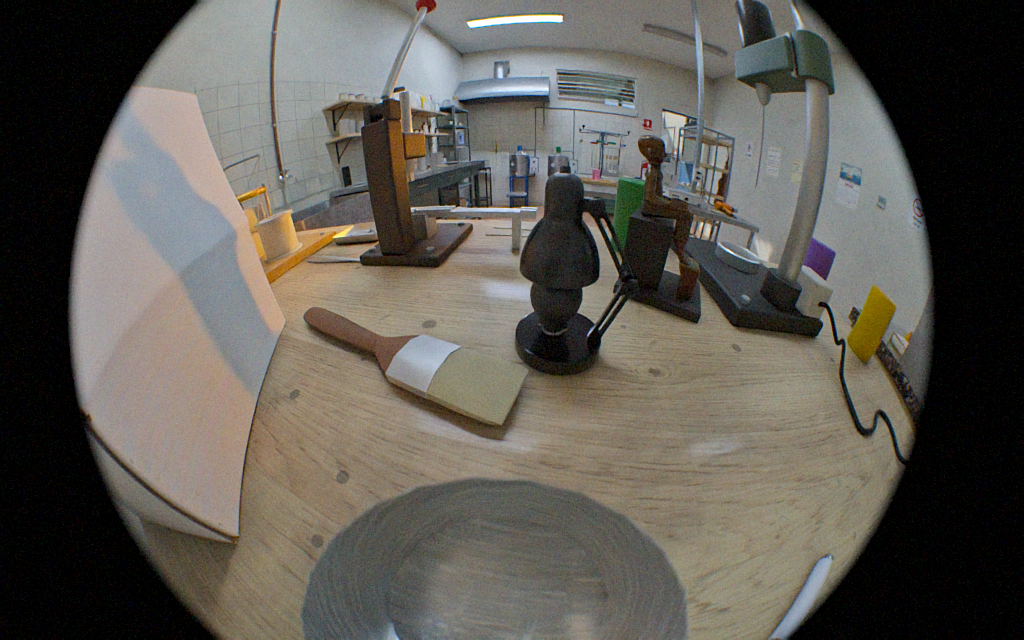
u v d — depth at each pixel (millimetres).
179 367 59
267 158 949
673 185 1877
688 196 1354
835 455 54
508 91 2934
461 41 2520
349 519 82
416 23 192
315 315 199
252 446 100
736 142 2256
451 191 3827
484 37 2436
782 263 166
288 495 83
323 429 122
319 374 158
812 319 153
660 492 91
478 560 73
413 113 2230
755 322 178
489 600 58
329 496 90
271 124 872
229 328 115
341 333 180
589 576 64
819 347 143
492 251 330
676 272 282
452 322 208
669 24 1267
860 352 103
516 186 4361
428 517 68
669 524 76
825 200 939
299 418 126
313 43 812
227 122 574
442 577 66
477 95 3036
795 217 136
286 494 83
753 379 135
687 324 196
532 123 3644
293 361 167
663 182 6100
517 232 319
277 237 315
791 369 133
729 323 194
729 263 258
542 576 66
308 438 115
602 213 119
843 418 70
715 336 180
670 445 111
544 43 2625
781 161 1461
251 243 156
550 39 2455
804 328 159
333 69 1116
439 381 139
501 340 190
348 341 176
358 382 155
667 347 175
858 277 652
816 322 150
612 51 2535
